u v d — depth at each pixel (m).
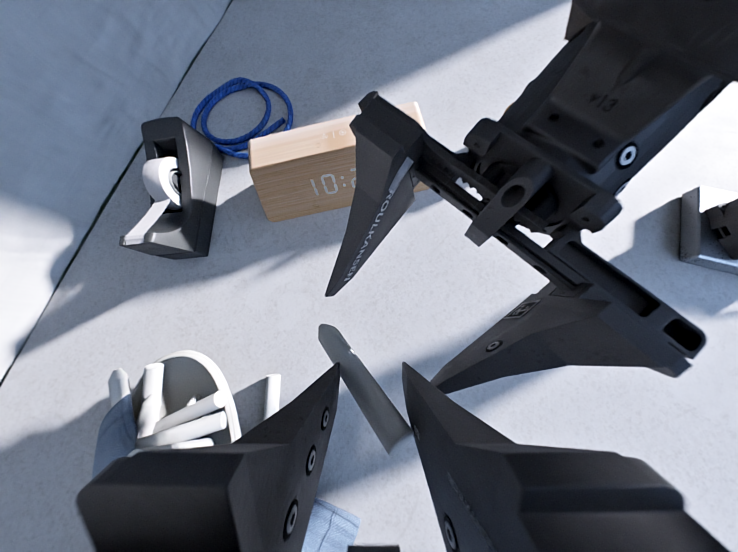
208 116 0.331
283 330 0.246
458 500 0.060
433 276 0.244
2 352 0.259
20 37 0.214
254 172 0.217
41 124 0.243
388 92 0.308
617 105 0.065
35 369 0.263
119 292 0.276
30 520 0.225
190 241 0.248
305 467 0.072
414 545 0.191
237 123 0.322
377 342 0.233
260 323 0.250
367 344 0.234
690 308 0.213
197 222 0.257
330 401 0.096
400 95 0.305
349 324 0.240
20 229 0.250
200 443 0.194
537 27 0.311
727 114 0.254
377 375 0.226
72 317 0.275
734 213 0.197
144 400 0.206
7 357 0.264
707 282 0.216
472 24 0.323
